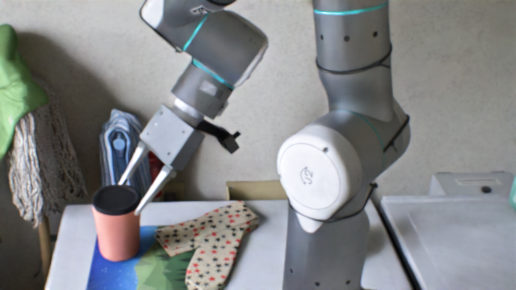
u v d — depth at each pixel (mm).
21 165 1396
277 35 1489
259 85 1544
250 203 1521
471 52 1558
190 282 1269
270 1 1449
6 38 1354
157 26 1148
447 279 1331
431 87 1592
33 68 1469
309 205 951
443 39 1534
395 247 1487
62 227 1417
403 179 1714
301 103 1577
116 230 1272
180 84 1260
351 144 920
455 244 1430
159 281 1279
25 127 1347
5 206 1633
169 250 1352
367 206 1530
